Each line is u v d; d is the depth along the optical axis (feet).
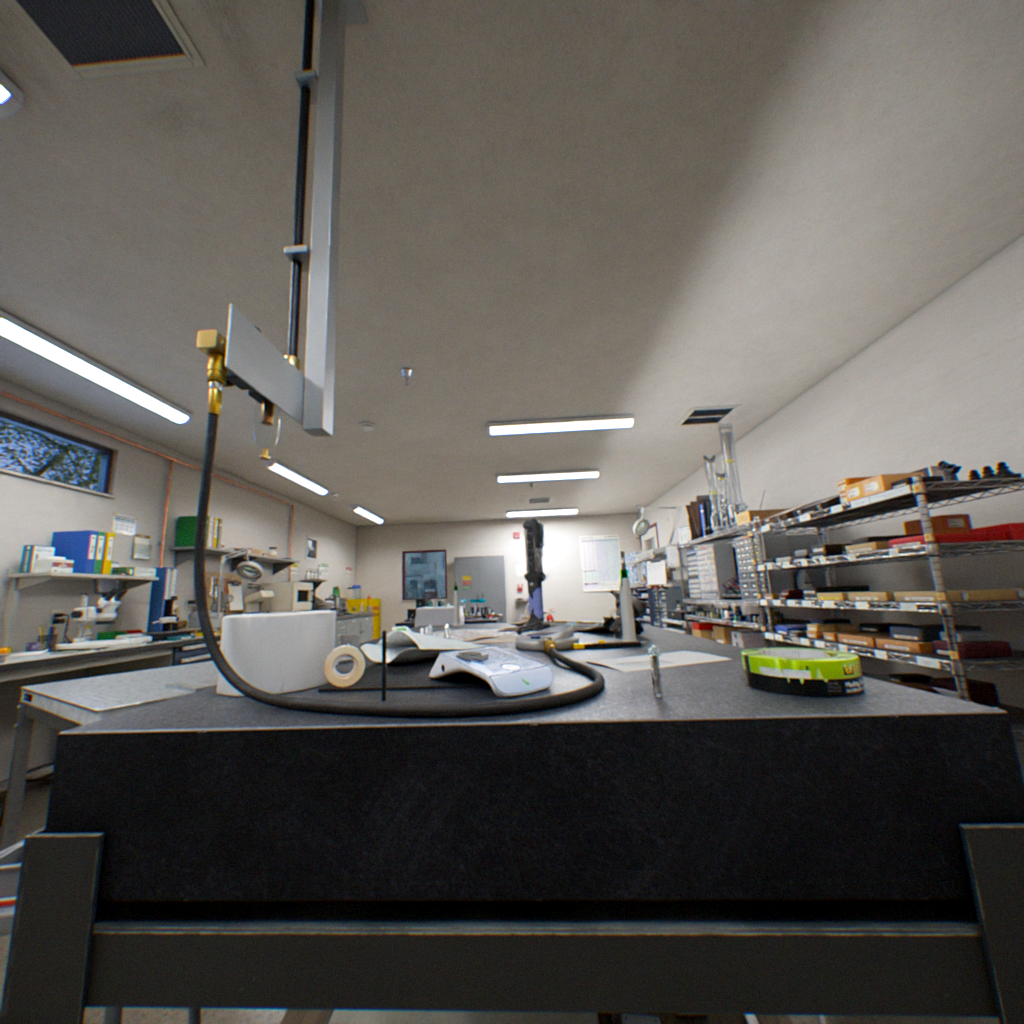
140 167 4.639
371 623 22.386
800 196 5.284
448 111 4.216
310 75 3.114
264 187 4.914
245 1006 1.239
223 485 15.103
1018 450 6.192
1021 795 1.227
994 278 6.395
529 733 1.332
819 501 7.477
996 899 1.163
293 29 3.571
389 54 3.759
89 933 1.283
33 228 5.326
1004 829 1.190
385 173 4.805
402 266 6.156
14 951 1.285
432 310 7.121
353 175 4.814
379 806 1.321
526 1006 1.200
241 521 15.989
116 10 3.401
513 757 1.323
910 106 4.327
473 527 26.756
